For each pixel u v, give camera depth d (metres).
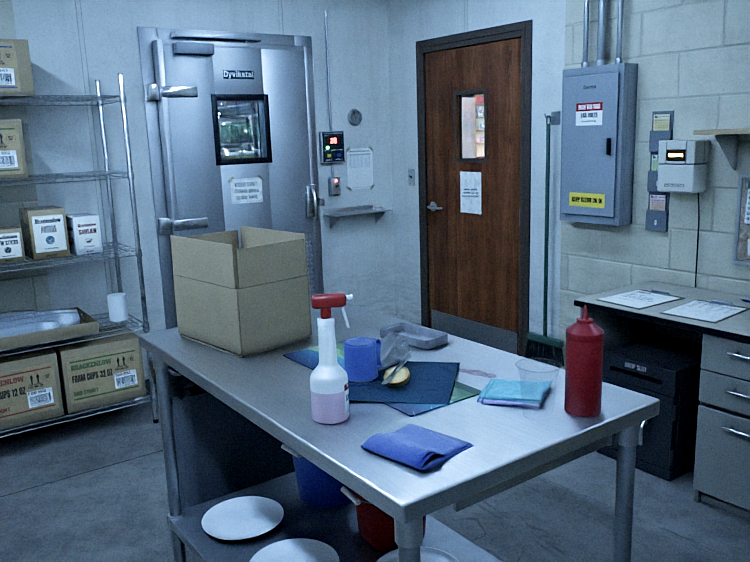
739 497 2.726
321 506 2.458
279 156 4.499
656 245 3.512
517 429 1.491
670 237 3.445
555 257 4.042
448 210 4.726
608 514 2.832
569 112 3.665
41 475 3.331
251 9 4.356
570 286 3.985
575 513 2.848
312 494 2.456
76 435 3.771
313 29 4.622
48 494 3.148
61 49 3.773
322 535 2.291
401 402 1.646
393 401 1.651
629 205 3.571
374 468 1.340
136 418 3.973
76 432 3.810
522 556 2.575
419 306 5.127
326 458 1.400
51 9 3.718
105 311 4.110
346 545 2.231
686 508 2.857
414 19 4.718
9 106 3.671
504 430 1.488
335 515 2.409
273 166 4.485
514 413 1.575
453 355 1.992
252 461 2.703
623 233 3.655
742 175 3.103
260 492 2.581
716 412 2.752
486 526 2.777
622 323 3.403
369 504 2.178
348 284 5.083
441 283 4.895
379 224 5.165
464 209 4.598
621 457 1.658
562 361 4.048
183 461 2.569
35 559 2.660
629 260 3.650
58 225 3.532
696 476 2.862
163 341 2.228
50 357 3.553
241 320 2.017
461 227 4.647
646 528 2.726
